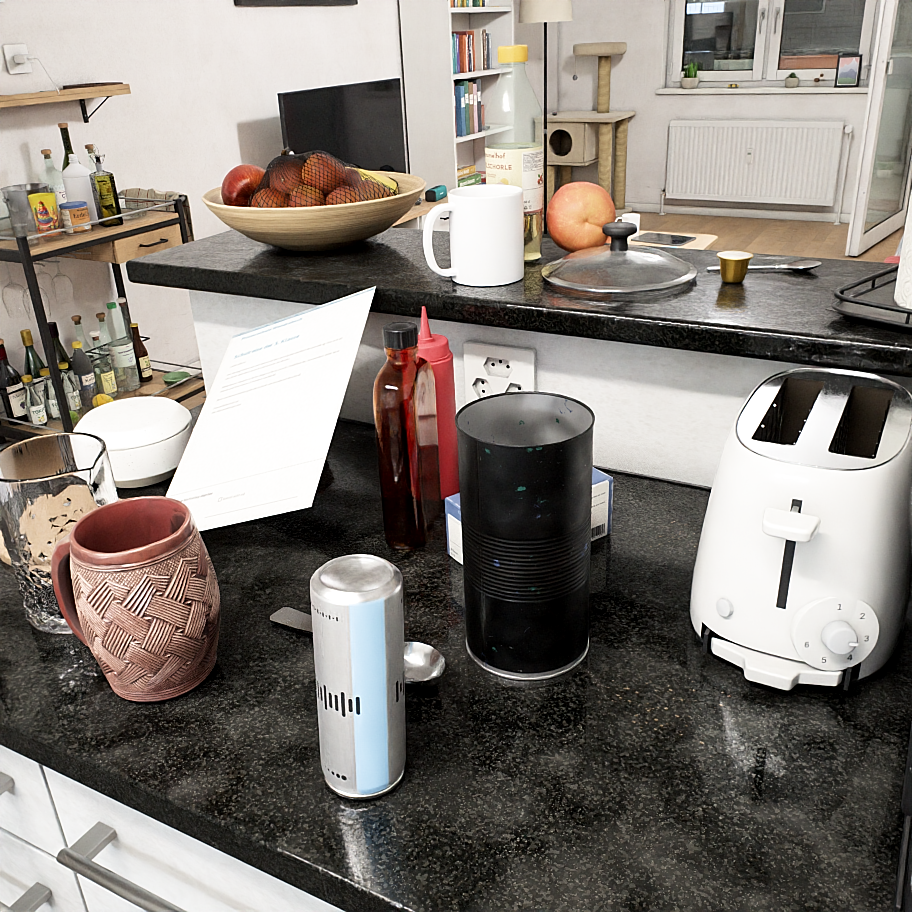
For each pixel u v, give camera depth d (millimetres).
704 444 946
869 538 626
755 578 660
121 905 754
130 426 992
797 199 6257
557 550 650
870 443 771
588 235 1058
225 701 687
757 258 1044
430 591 810
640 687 682
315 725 660
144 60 3474
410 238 1220
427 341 904
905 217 6333
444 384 910
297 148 4007
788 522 606
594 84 6734
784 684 656
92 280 3437
